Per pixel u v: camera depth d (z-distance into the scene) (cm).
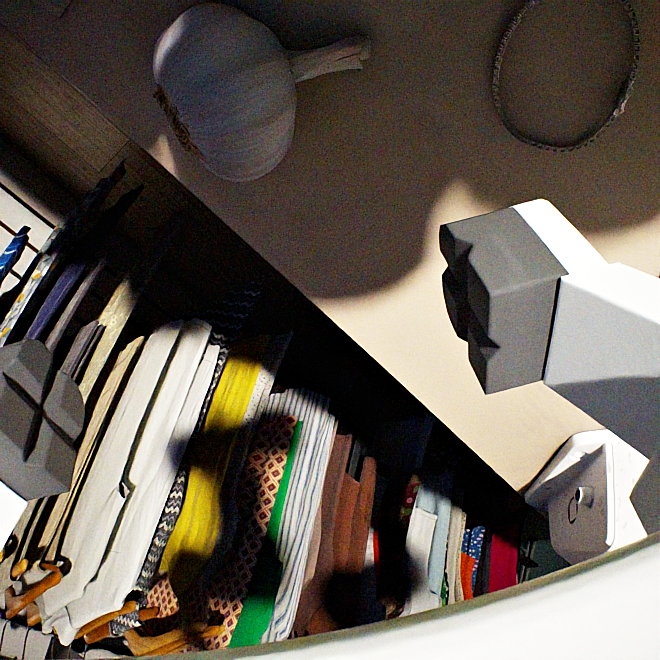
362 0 14.4
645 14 12.3
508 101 16.3
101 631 82.3
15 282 118.8
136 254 126.6
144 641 90.4
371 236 23.0
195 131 14.3
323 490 136.1
